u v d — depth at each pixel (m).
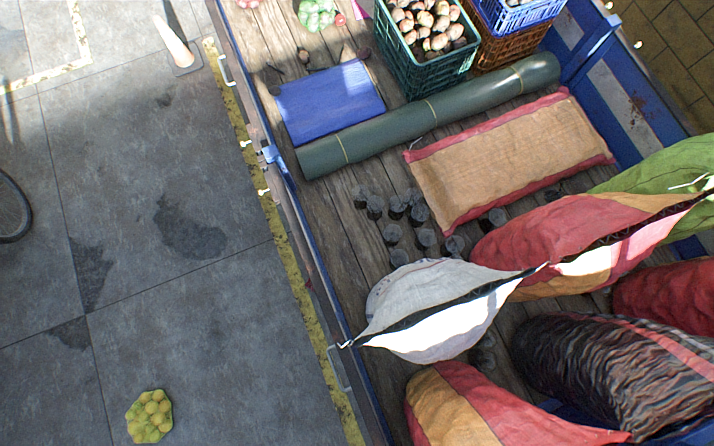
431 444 0.992
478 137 1.760
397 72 1.989
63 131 2.974
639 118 1.700
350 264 1.795
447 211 1.716
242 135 2.937
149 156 2.904
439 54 1.748
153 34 3.206
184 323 2.567
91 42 3.195
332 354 2.498
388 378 1.658
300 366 2.481
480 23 1.978
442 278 1.007
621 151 1.864
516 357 1.574
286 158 1.947
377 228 1.841
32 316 2.597
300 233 1.429
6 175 2.693
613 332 1.091
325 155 1.788
